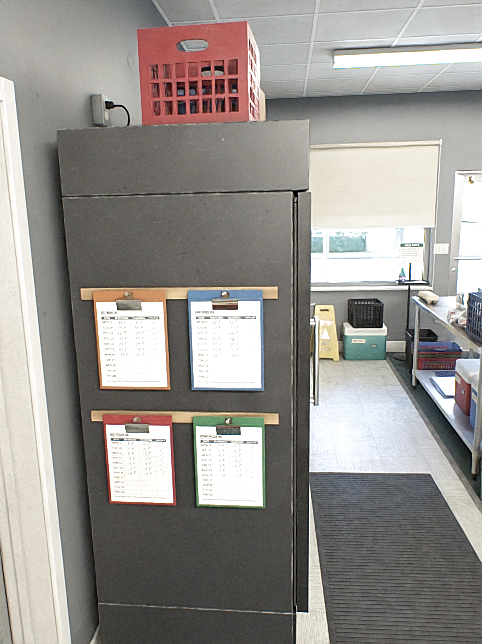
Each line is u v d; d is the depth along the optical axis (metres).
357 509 3.139
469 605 2.378
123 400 1.769
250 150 1.561
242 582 1.871
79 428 1.964
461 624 2.273
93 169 1.617
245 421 1.715
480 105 5.746
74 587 1.916
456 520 3.009
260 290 1.620
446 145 5.864
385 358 6.127
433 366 5.281
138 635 1.962
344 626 2.275
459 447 3.898
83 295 1.693
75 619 1.924
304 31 3.649
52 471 1.702
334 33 3.712
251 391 1.718
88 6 2.060
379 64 4.203
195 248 1.638
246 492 1.764
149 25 2.968
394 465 3.656
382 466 3.646
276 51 4.107
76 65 1.942
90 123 2.079
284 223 1.596
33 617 1.759
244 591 1.878
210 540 1.849
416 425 4.295
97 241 1.663
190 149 1.577
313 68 4.672
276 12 3.269
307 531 1.808
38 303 1.644
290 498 1.785
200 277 1.656
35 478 1.647
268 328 1.669
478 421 3.346
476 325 3.402
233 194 1.593
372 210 6.068
